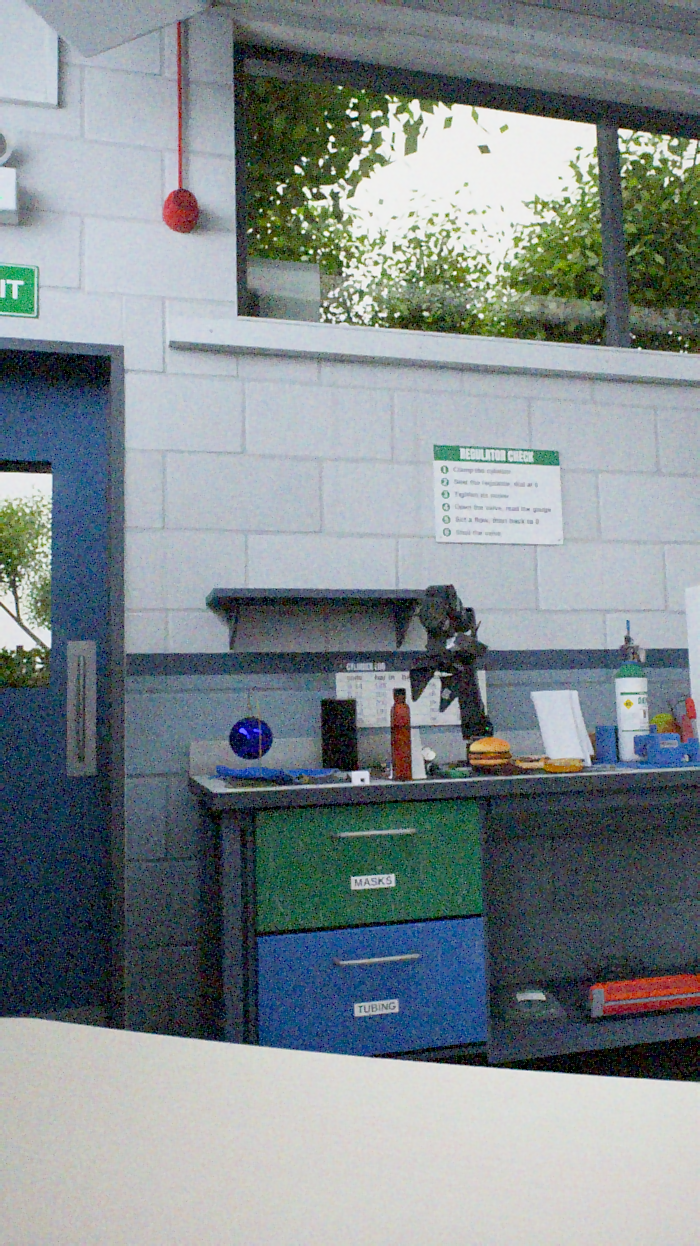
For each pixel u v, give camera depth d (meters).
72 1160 0.618
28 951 2.529
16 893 2.537
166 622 2.567
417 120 5.650
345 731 2.502
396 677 2.710
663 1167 0.588
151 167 2.689
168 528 2.594
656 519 2.995
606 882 2.819
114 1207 0.557
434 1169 0.593
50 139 2.623
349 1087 0.725
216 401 2.665
